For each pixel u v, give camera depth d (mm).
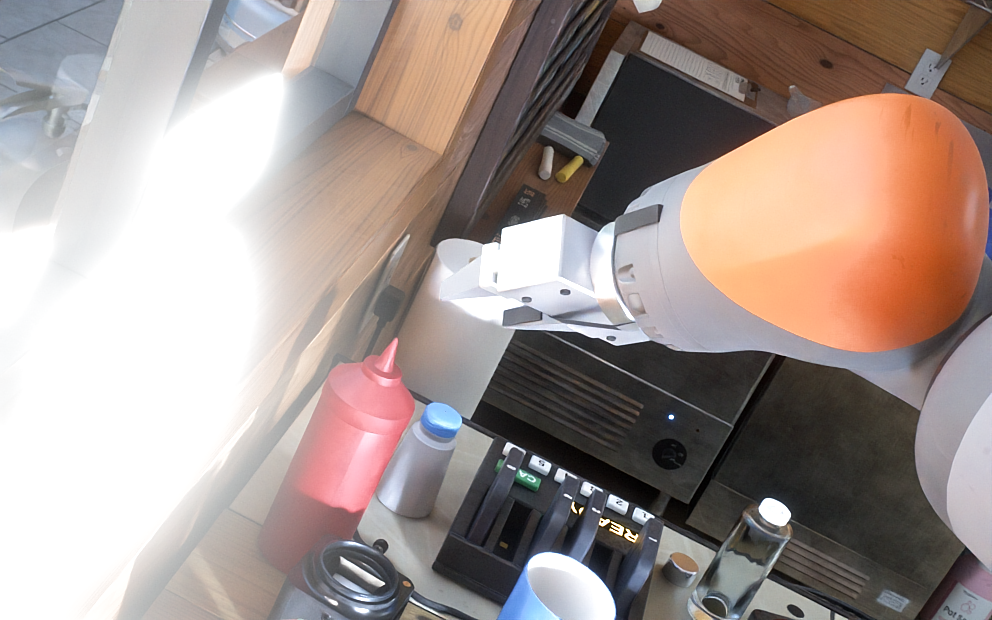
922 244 736
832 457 3660
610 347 3664
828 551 3762
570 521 1558
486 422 3954
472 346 1794
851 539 3727
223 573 1347
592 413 3737
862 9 3947
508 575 1456
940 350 827
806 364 3589
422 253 2248
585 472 3949
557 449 3989
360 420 1307
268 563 1384
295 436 1575
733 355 3608
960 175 745
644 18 4070
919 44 3949
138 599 1277
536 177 2941
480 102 1993
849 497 3688
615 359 3673
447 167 1992
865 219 740
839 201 749
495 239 2544
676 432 3709
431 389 1819
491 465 1586
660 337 865
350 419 1309
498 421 3984
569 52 2658
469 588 1479
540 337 3692
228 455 1372
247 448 1468
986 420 643
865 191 743
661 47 3867
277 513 1374
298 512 1356
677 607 1602
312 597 1249
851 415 3612
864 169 747
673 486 3763
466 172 2222
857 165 750
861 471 3658
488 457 1598
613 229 893
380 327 1898
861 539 3721
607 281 881
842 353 798
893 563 3727
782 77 4052
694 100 3648
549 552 1372
